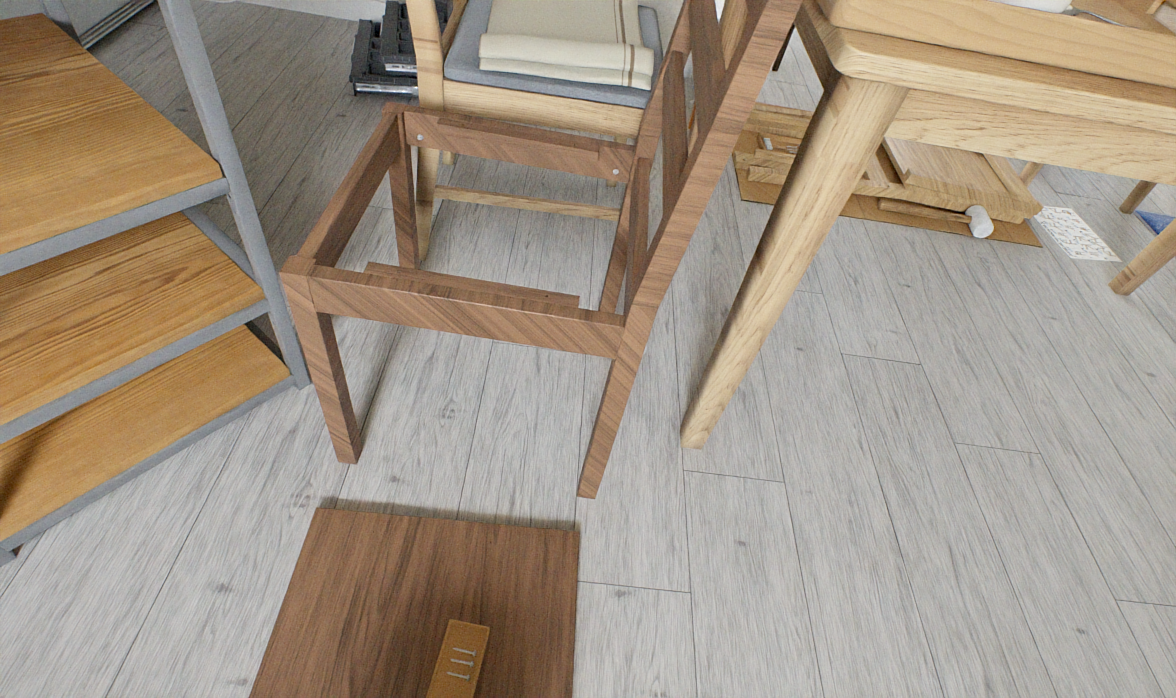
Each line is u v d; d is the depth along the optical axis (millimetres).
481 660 831
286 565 912
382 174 943
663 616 943
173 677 802
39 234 656
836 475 1161
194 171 742
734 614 960
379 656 835
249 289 919
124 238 950
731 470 1134
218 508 953
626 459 1117
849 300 1510
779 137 1966
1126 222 1978
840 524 1093
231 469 997
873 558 1059
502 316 735
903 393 1328
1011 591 1056
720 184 1771
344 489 1003
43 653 799
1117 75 616
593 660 887
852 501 1128
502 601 906
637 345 753
